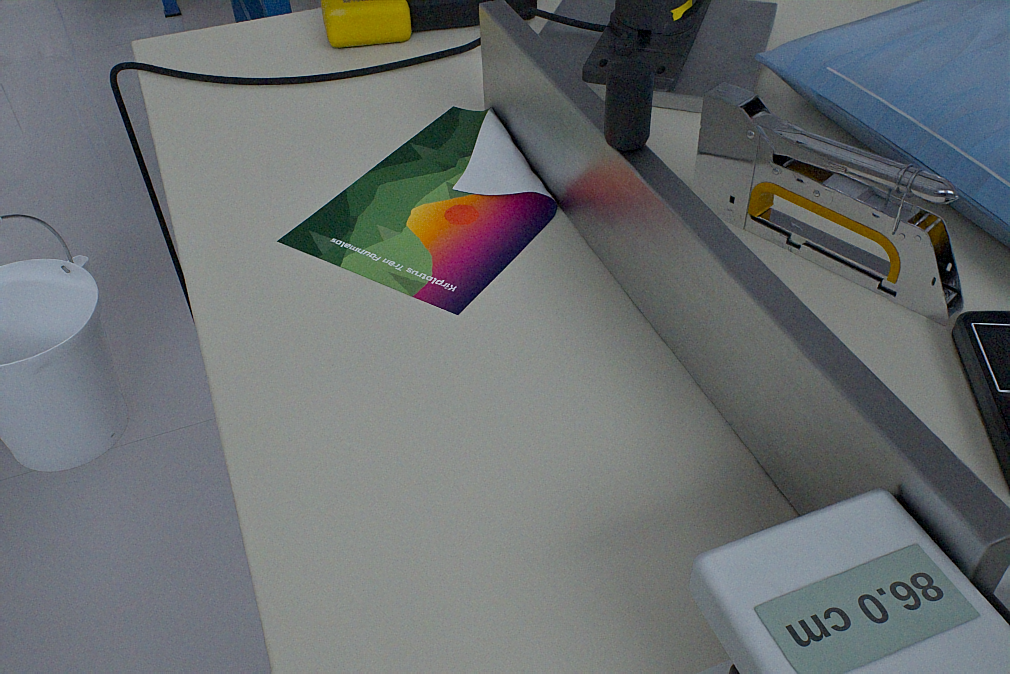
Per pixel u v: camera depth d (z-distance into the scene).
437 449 0.486
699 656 0.397
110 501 1.479
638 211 0.522
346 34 0.823
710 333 0.481
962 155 0.589
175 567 1.384
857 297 0.567
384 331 0.556
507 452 0.484
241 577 1.368
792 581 0.337
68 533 1.436
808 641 0.319
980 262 0.588
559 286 0.583
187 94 0.782
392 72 0.803
